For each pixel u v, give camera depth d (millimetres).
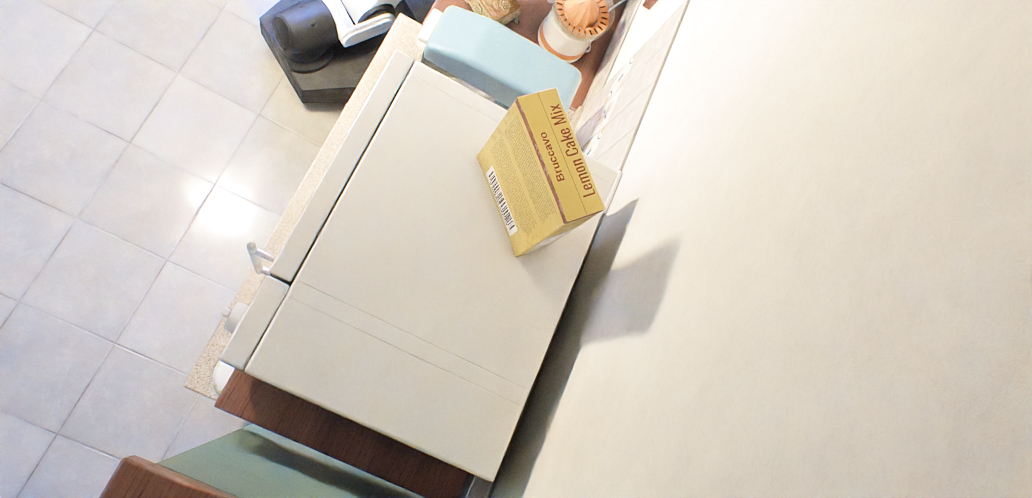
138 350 2139
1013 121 399
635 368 718
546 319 889
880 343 412
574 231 929
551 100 744
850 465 389
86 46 2291
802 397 454
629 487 610
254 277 1437
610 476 653
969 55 463
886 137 505
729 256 644
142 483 420
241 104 2403
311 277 812
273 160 2394
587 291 997
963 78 457
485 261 882
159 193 2258
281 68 2474
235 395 1005
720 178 749
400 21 1668
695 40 1102
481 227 890
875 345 415
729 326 583
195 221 2273
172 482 425
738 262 622
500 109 936
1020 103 401
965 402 340
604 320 873
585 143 1489
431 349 836
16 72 2210
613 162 1184
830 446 410
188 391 2156
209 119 2359
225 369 1307
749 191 670
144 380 2126
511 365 862
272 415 1014
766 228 605
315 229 828
